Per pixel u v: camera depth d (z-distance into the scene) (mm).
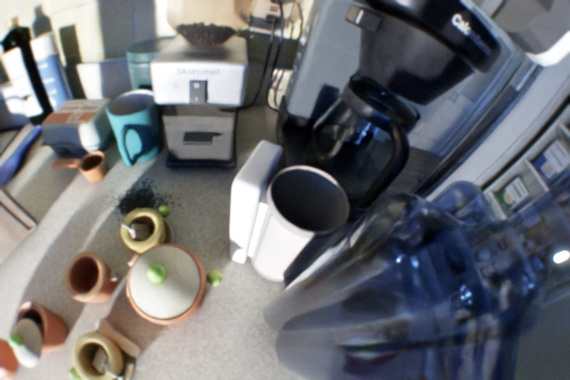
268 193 154
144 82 268
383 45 151
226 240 263
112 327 149
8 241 127
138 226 207
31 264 146
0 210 108
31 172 208
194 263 170
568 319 413
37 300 128
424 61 137
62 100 263
